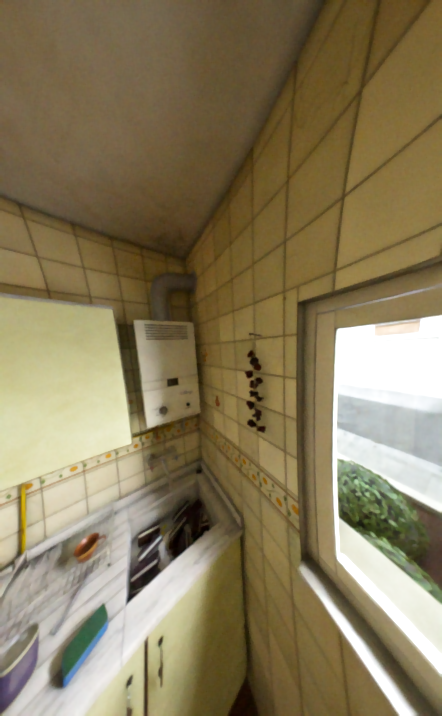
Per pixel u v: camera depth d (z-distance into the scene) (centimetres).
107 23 44.0
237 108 53.1
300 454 59.5
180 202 77.7
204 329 109.0
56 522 97.9
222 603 93.1
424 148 31.8
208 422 122.5
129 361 107.7
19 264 82.7
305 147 46.3
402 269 33.6
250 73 48.6
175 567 82.4
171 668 79.6
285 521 67.7
